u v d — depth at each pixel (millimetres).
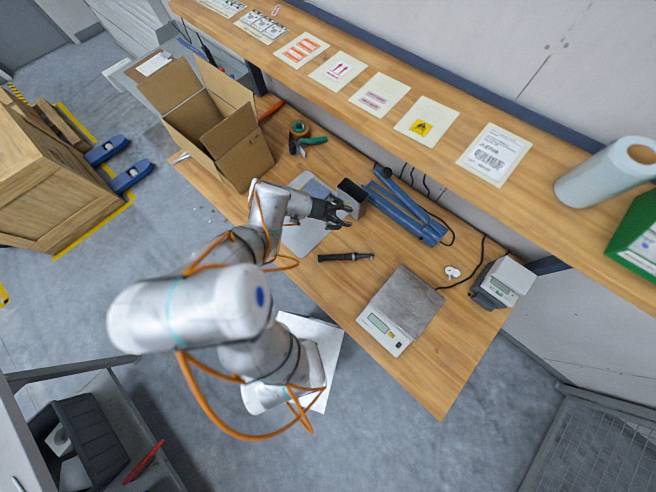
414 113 638
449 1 560
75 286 1966
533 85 566
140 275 1976
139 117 2648
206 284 271
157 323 263
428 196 1131
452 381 837
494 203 531
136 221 2166
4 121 1760
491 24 539
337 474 1455
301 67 727
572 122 566
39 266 2045
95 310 1886
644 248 451
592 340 1078
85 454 1204
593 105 521
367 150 1200
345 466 1467
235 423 1572
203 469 1493
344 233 1061
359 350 1697
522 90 588
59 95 2835
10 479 876
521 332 1473
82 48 3153
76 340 1810
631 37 427
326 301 956
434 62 679
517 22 509
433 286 959
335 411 1571
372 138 641
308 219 1090
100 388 1487
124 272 1992
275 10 841
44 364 1759
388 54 731
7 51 2913
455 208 1062
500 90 618
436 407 812
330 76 704
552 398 1547
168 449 1539
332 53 745
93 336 1815
